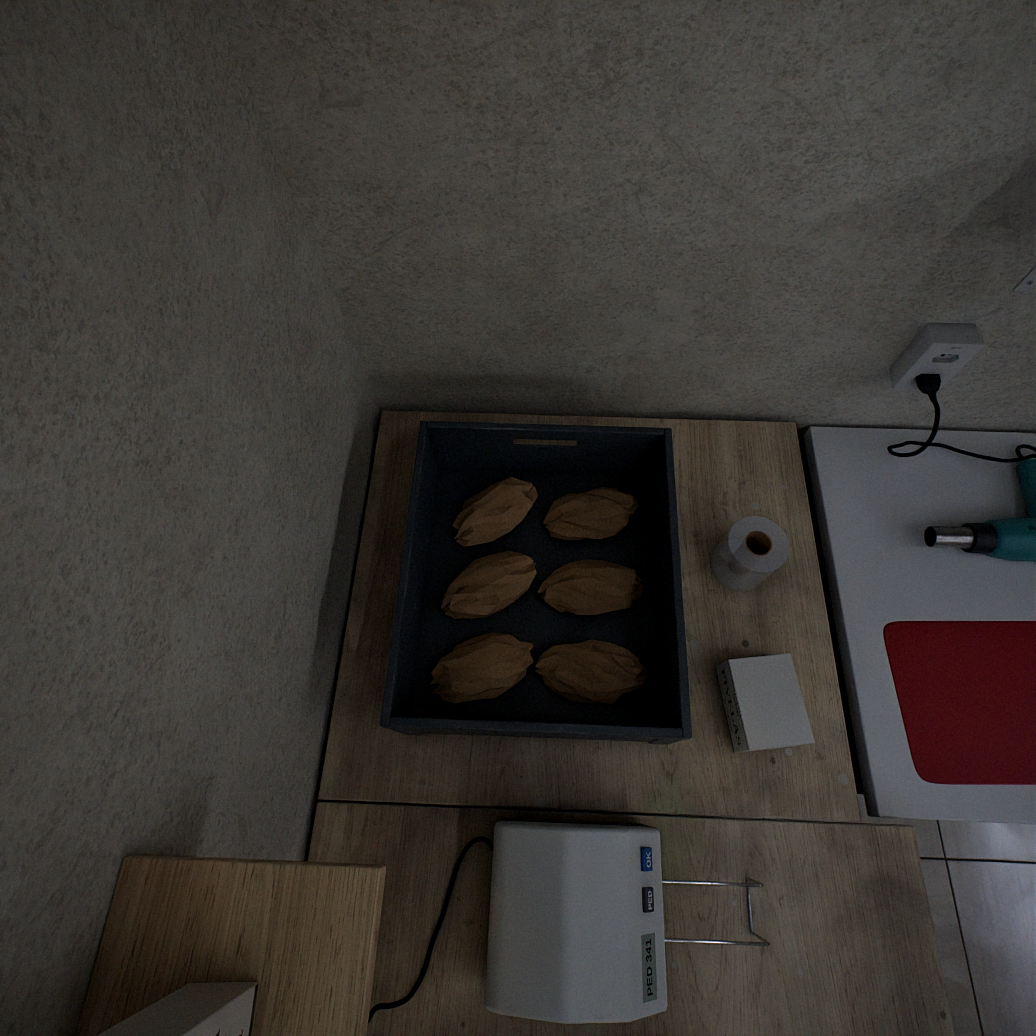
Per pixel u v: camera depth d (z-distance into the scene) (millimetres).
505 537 1029
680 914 818
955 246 794
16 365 374
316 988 448
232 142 615
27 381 382
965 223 762
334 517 949
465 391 1128
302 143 698
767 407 1139
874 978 788
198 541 577
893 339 959
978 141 667
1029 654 986
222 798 636
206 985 443
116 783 475
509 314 939
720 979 788
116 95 451
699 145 683
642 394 1116
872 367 1023
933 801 899
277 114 668
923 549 1063
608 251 822
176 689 549
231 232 619
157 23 495
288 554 782
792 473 1092
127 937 461
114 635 467
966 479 1119
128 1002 445
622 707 914
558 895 690
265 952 457
